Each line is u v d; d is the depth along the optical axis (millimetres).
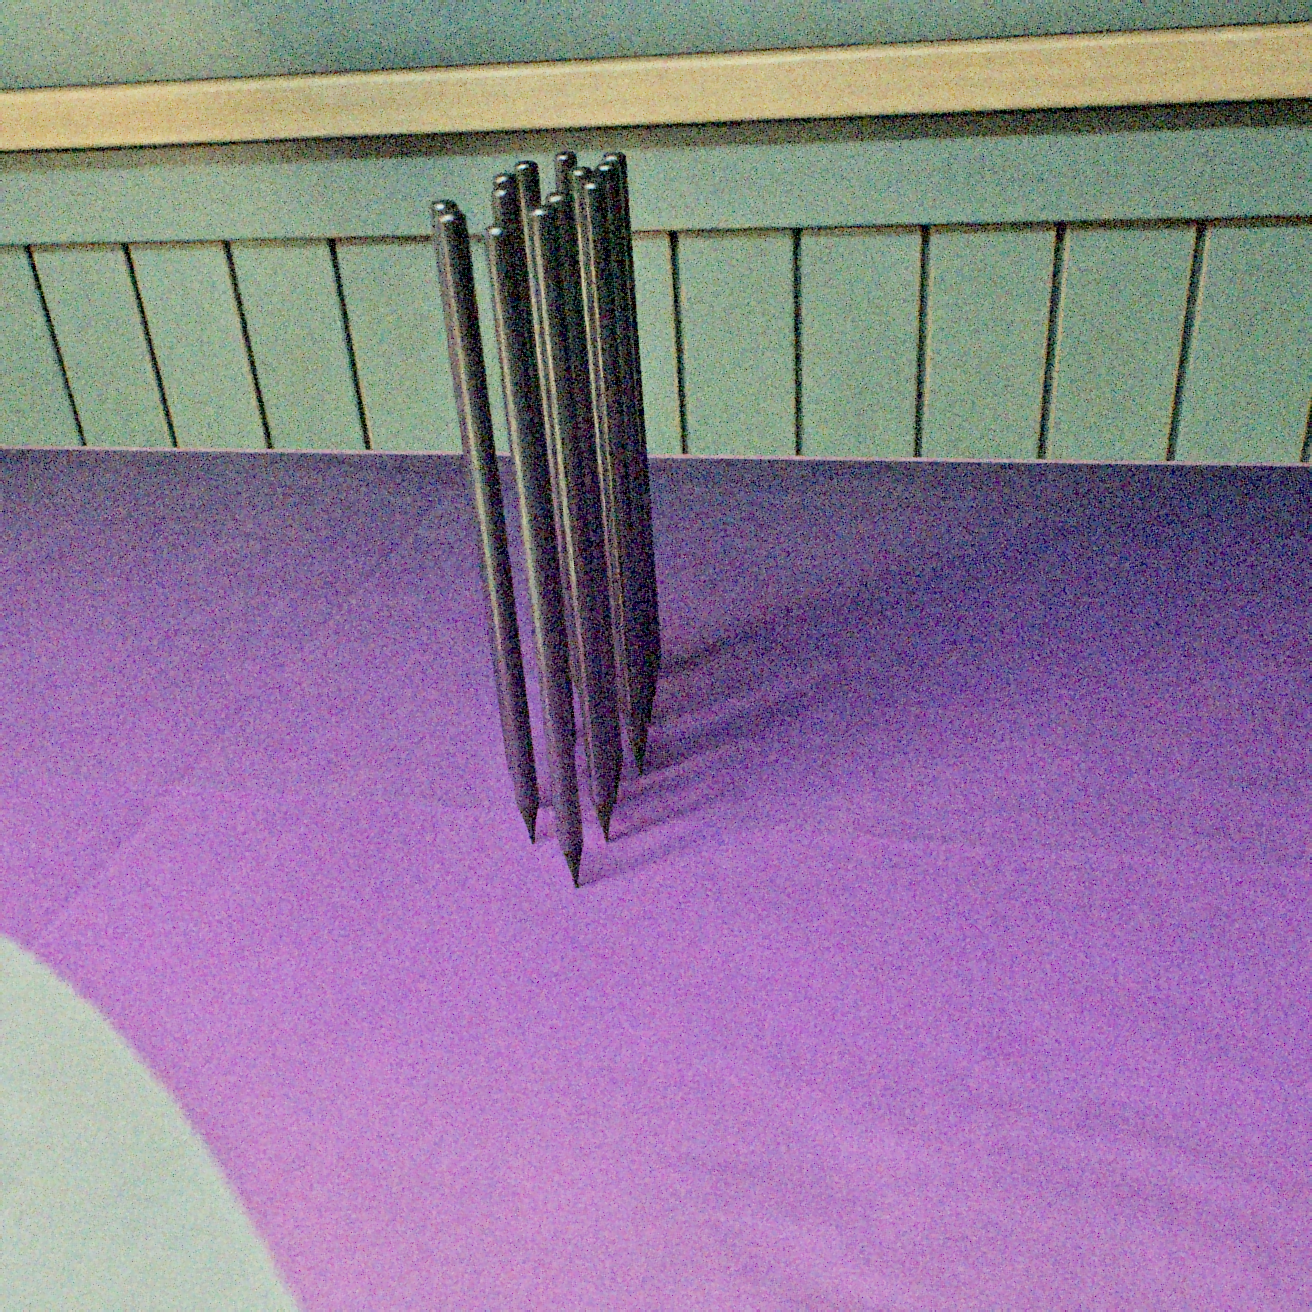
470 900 357
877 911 342
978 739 413
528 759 360
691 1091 292
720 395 863
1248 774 387
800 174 777
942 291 800
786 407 857
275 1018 321
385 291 879
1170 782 386
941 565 529
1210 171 729
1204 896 340
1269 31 675
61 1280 259
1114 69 697
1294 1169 264
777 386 852
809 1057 299
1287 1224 253
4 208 901
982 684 443
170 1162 283
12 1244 267
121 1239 267
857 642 475
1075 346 799
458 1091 296
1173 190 737
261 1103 297
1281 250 748
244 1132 289
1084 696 432
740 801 391
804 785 396
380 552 577
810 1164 273
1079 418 819
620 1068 299
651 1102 290
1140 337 788
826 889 352
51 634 523
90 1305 254
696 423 876
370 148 825
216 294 907
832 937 334
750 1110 286
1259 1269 245
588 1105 290
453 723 441
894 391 837
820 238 801
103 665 496
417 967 334
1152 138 727
